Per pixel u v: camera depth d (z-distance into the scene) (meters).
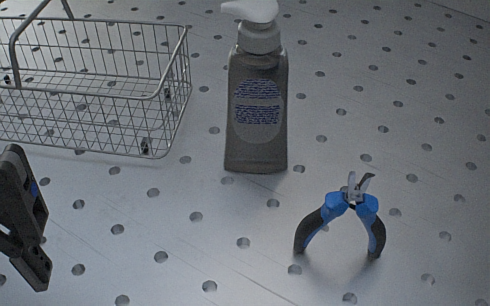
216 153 0.481
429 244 0.401
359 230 0.414
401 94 0.546
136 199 0.441
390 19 0.667
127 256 0.398
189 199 0.441
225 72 0.576
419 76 0.571
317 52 0.605
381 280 0.378
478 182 0.449
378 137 0.495
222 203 0.437
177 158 0.477
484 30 0.653
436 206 0.430
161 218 0.426
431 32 0.644
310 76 0.570
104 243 0.407
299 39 0.627
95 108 0.533
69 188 0.451
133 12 0.685
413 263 0.388
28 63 0.600
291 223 0.420
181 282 0.380
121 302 0.380
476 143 0.488
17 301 0.365
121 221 0.423
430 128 0.505
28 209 0.250
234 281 0.381
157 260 0.408
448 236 0.411
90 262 0.393
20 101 0.545
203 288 0.384
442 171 0.461
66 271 0.386
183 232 0.415
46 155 0.482
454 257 0.390
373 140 0.492
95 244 0.406
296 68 0.581
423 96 0.543
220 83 0.561
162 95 0.547
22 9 0.708
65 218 0.425
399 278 0.379
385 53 0.605
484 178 0.453
